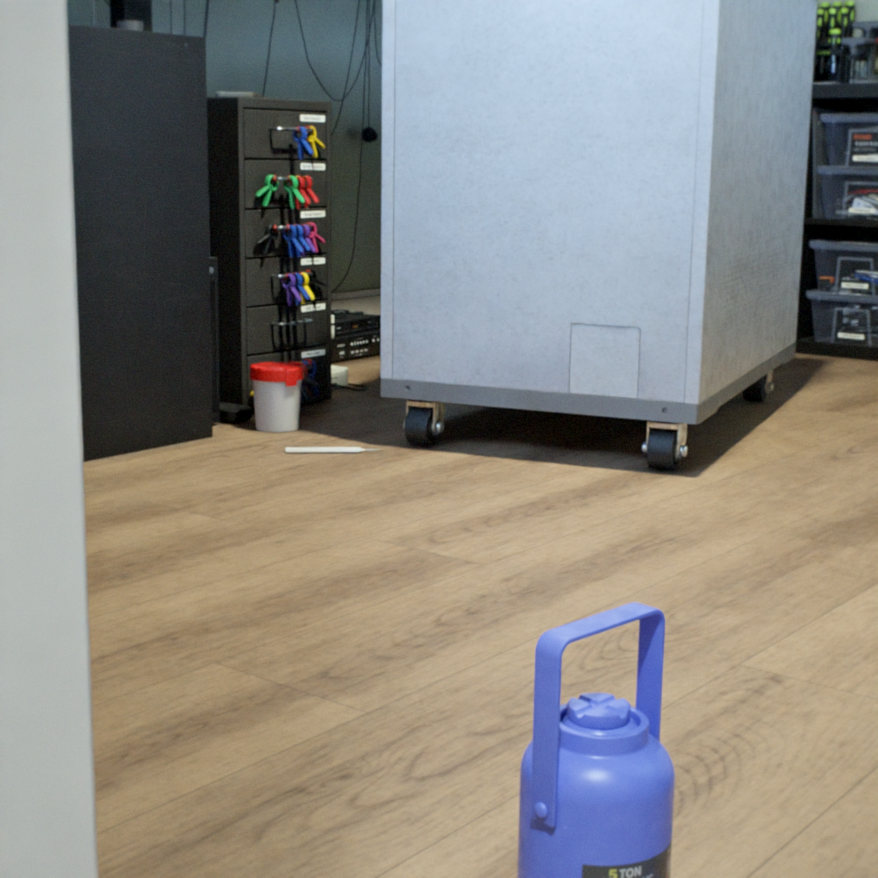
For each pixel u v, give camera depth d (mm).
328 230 3157
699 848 1170
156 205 2630
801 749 1369
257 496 2342
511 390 2624
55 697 280
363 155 4294
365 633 1681
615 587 1875
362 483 2445
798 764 1335
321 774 1299
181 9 3671
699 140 2408
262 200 2986
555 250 2545
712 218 2455
